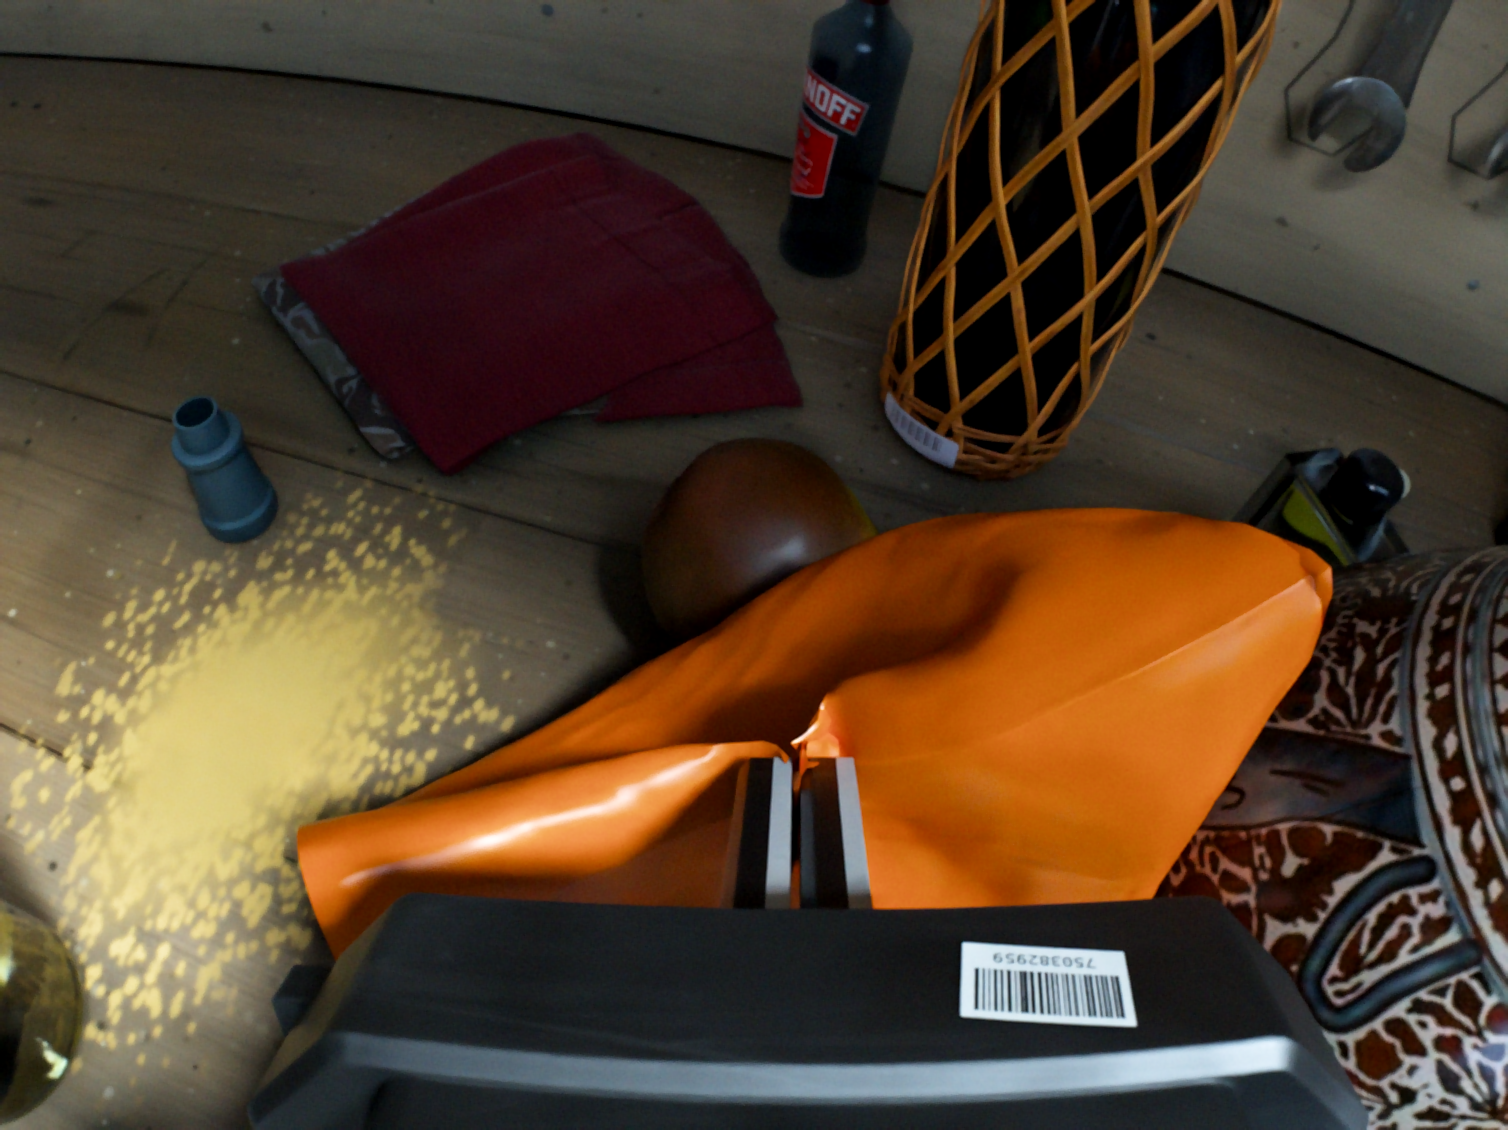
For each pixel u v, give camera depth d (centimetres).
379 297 33.5
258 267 37.8
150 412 32.7
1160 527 14.0
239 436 27.1
